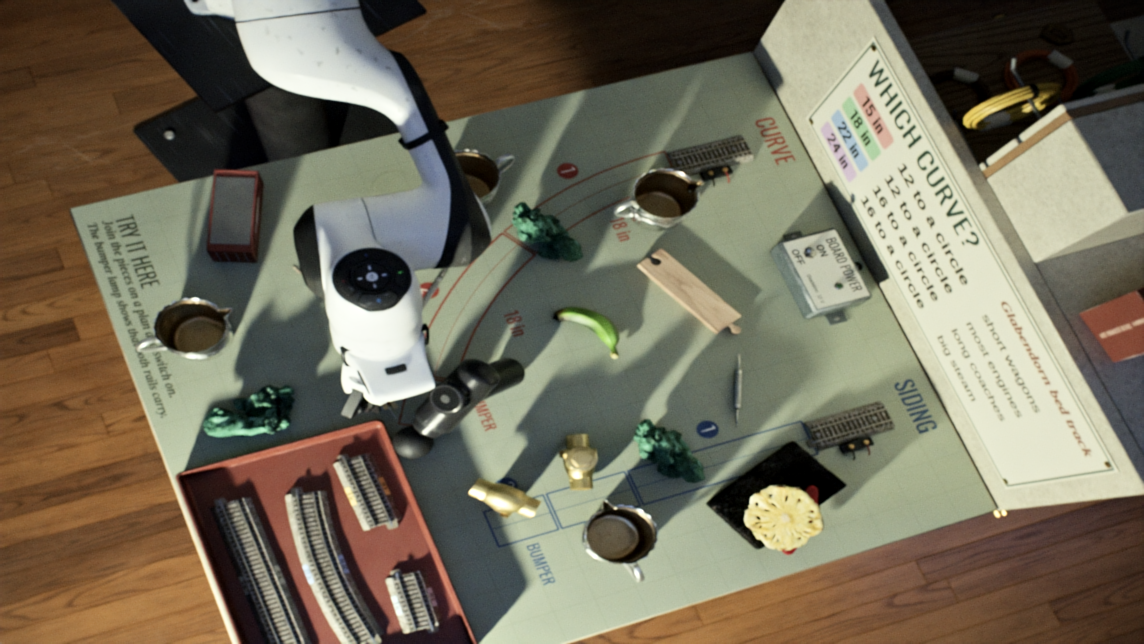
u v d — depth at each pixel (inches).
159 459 91.44
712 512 60.74
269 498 58.75
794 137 66.91
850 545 60.93
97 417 91.86
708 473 61.26
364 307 45.10
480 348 61.95
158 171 97.68
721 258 64.54
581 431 61.25
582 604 58.90
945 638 93.24
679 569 59.80
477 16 104.19
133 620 88.11
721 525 60.60
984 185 52.80
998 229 52.29
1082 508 97.13
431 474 59.95
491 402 61.23
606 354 62.48
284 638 56.70
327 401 60.47
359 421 60.34
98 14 100.96
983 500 62.22
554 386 61.76
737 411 62.07
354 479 58.99
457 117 101.42
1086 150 45.89
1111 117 46.25
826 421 62.23
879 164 59.68
